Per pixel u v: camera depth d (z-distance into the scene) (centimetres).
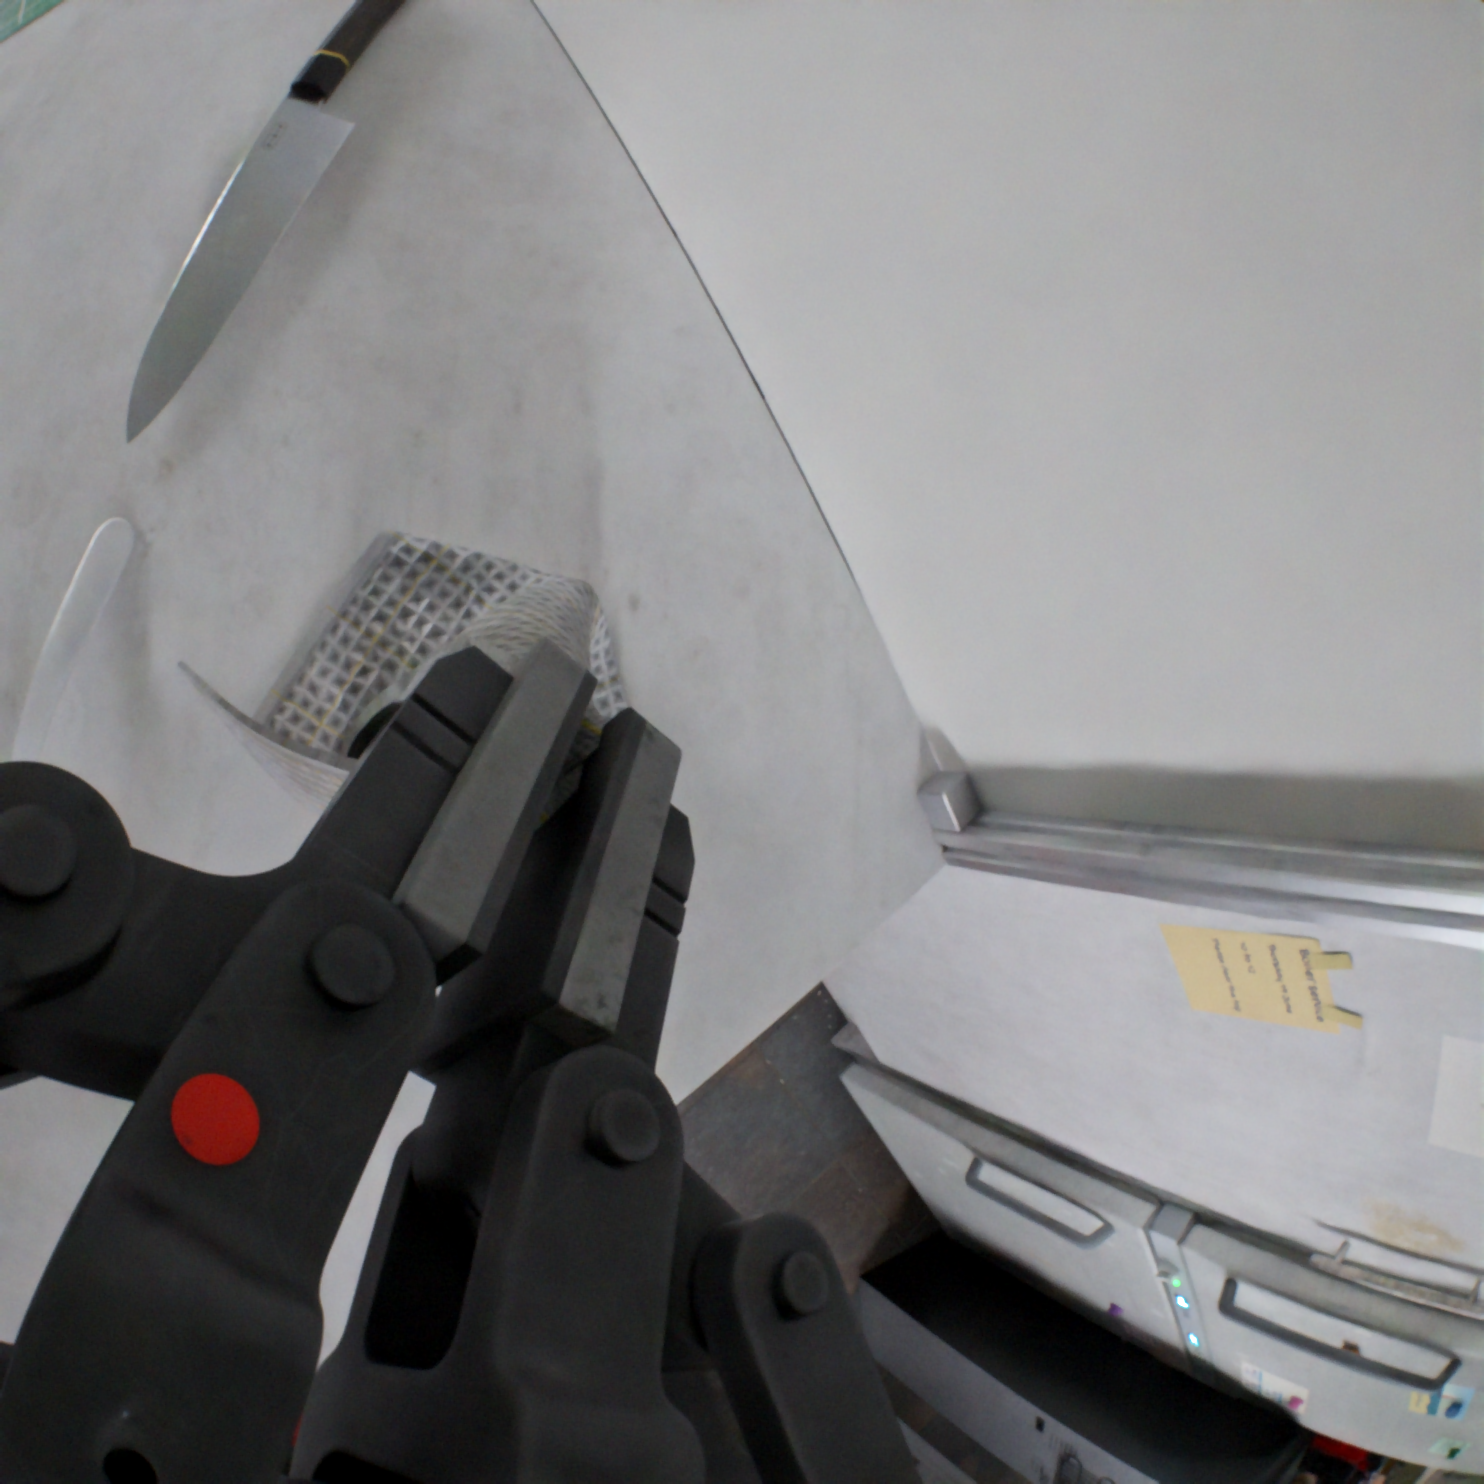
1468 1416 44.9
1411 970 42.6
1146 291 25.2
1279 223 19.6
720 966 45.2
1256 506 26.9
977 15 21.9
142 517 29.7
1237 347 23.8
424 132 34.4
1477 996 38.4
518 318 38.1
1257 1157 67.3
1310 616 27.4
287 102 29.4
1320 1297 63.0
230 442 31.5
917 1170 144.6
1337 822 30.8
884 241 32.7
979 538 39.5
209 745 31.9
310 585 33.9
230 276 29.8
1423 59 10.6
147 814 30.5
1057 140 23.7
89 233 26.2
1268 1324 66.4
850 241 34.1
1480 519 19.5
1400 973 43.5
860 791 49.7
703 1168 137.9
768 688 46.3
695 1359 5.1
